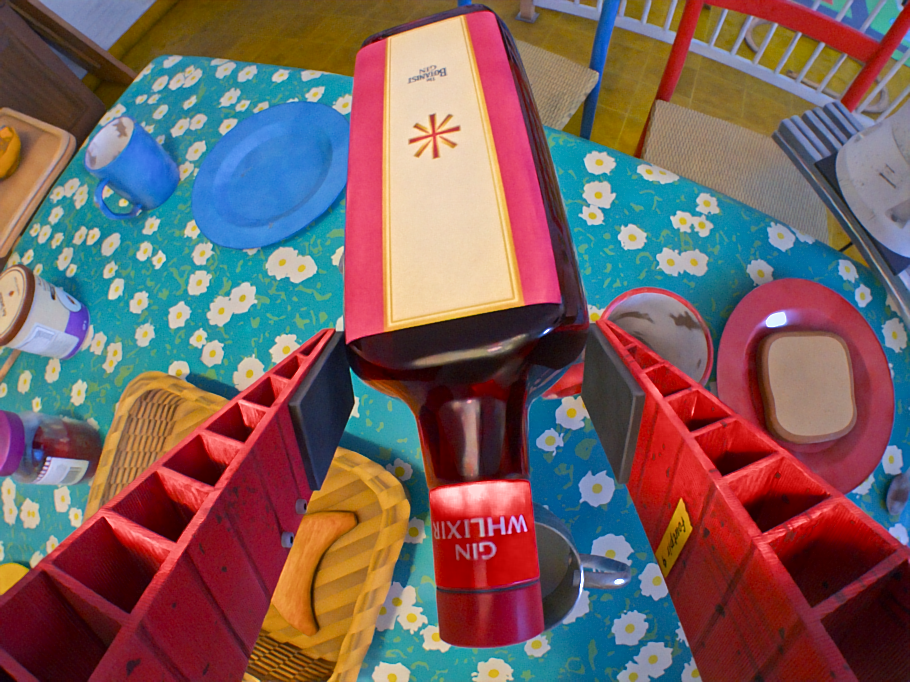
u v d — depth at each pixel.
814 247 0.355
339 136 0.435
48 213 0.495
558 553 0.293
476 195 0.090
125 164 0.385
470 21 0.117
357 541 0.327
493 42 0.110
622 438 0.073
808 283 0.333
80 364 0.413
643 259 0.376
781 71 1.354
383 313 0.086
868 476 0.277
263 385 0.075
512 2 1.582
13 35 1.092
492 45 0.109
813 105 1.291
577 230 0.391
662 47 1.430
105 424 0.387
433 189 0.094
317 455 0.077
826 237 0.667
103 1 1.614
